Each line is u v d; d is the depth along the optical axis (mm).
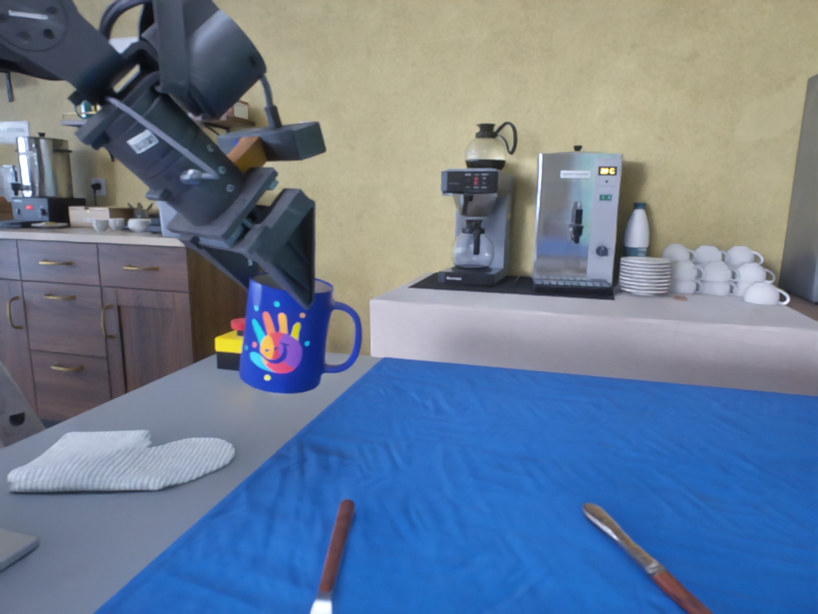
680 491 554
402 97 2256
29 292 2282
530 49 2086
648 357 1477
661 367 1472
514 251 2239
